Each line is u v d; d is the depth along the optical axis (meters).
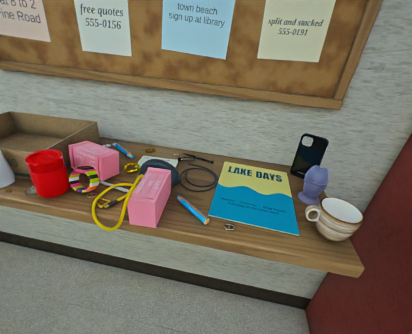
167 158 0.748
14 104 0.867
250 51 0.614
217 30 0.602
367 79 0.614
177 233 0.470
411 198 0.616
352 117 0.669
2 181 0.541
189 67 0.663
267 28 0.580
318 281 1.058
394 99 0.626
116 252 1.238
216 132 0.773
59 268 1.269
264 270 1.089
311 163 0.664
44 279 1.207
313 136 0.633
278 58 0.609
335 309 0.895
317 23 0.556
